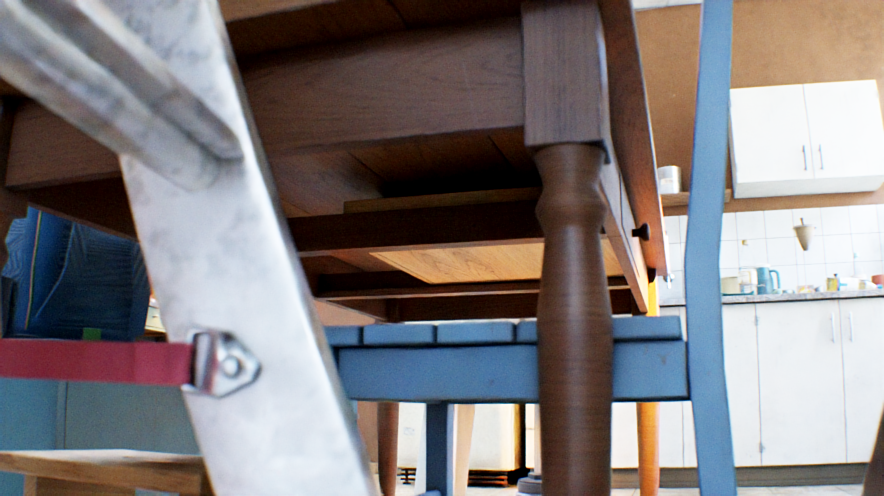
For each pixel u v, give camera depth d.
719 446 0.668
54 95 0.321
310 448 0.434
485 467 3.611
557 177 0.673
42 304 1.292
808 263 3.929
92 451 0.914
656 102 4.347
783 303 3.417
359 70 0.767
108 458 0.816
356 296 1.760
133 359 0.453
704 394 0.681
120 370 0.453
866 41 4.049
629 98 0.924
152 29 0.502
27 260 1.293
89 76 0.325
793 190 3.934
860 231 3.876
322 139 0.763
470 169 1.209
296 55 0.793
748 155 3.838
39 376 0.458
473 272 1.581
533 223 1.167
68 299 1.319
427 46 0.749
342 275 1.800
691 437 3.425
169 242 0.469
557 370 0.635
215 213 0.469
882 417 0.424
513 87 0.715
